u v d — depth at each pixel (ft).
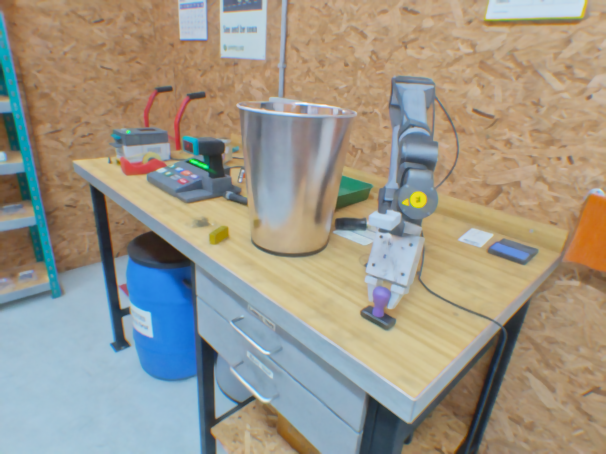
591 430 3.445
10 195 6.838
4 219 6.167
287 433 3.866
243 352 2.847
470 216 3.732
